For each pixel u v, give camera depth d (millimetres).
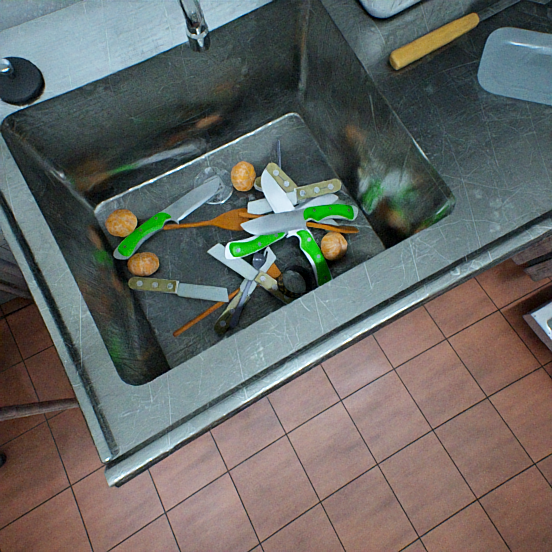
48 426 1227
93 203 826
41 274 518
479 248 531
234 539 1158
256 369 490
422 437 1226
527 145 568
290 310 509
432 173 569
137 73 612
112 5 618
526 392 1263
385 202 731
